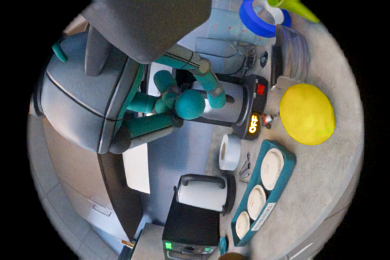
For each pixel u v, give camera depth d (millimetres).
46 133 421
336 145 91
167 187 855
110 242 1567
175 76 315
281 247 128
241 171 439
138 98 113
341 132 84
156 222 1026
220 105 144
